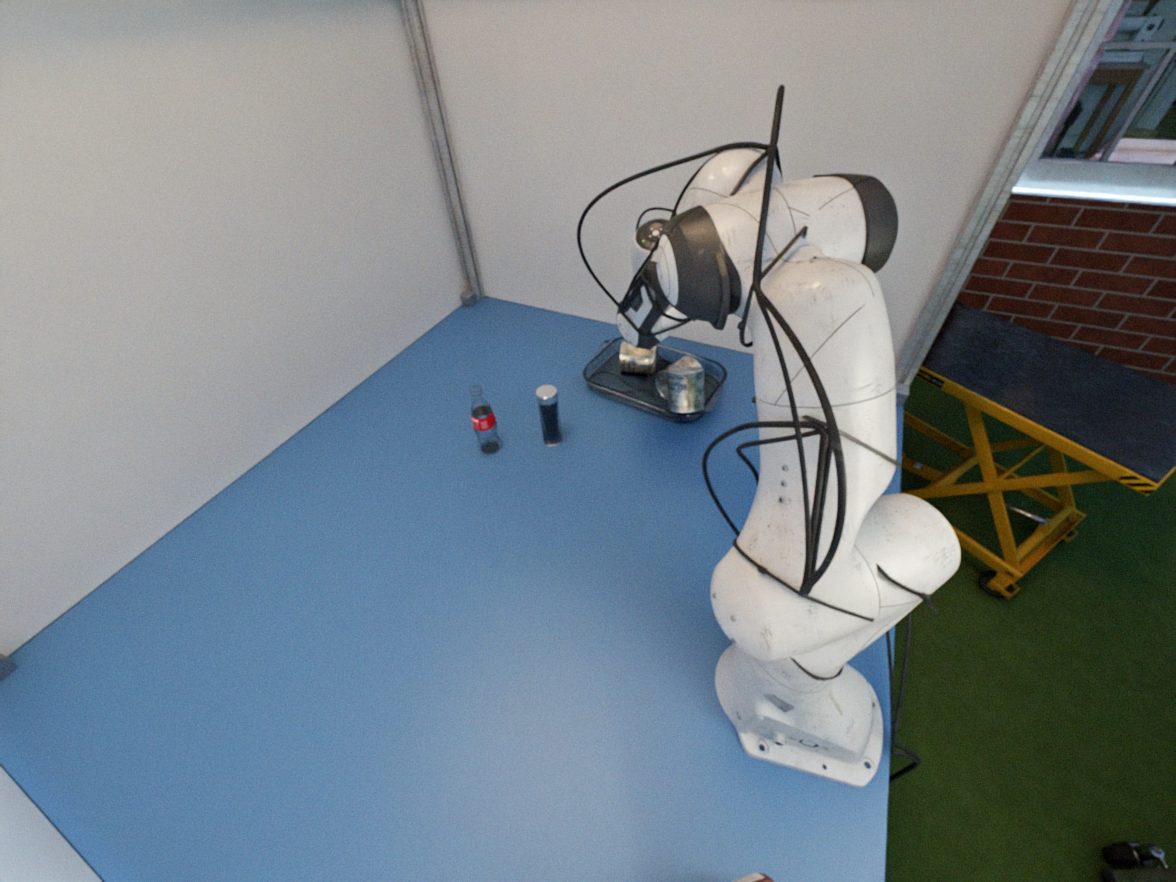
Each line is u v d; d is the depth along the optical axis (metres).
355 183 1.137
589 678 0.735
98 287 0.782
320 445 1.141
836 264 0.372
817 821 0.600
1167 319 1.872
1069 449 1.203
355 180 1.135
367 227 1.198
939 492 1.590
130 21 0.732
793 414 0.364
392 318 1.350
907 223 0.972
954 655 1.441
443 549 0.915
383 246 1.256
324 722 0.710
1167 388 1.314
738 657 0.643
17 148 0.668
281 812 0.635
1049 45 0.746
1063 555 1.656
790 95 0.927
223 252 0.929
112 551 0.900
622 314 0.800
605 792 0.632
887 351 0.375
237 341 0.996
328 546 0.933
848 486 0.395
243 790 0.654
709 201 0.501
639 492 0.990
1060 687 1.366
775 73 0.916
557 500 0.986
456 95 1.229
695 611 0.802
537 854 0.591
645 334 0.801
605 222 1.267
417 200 1.315
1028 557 1.542
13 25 0.637
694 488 0.991
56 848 0.595
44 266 0.721
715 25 0.911
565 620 0.803
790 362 0.383
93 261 0.768
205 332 0.939
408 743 0.685
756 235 0.414
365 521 0.972
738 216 0.420
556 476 1.033
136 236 0.807
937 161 0.892
